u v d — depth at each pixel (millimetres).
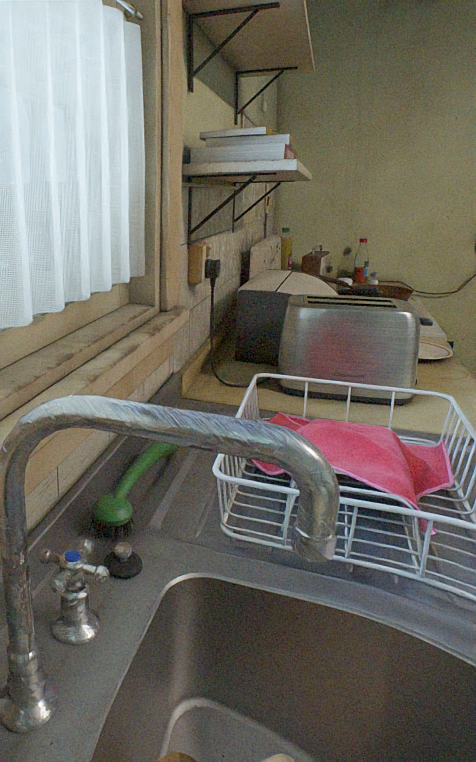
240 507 678
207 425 274
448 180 2179
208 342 1258
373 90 2231
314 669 510
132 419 291
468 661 452
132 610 500
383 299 1038
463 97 2100
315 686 512
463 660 453
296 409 968
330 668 502
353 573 541
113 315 815
